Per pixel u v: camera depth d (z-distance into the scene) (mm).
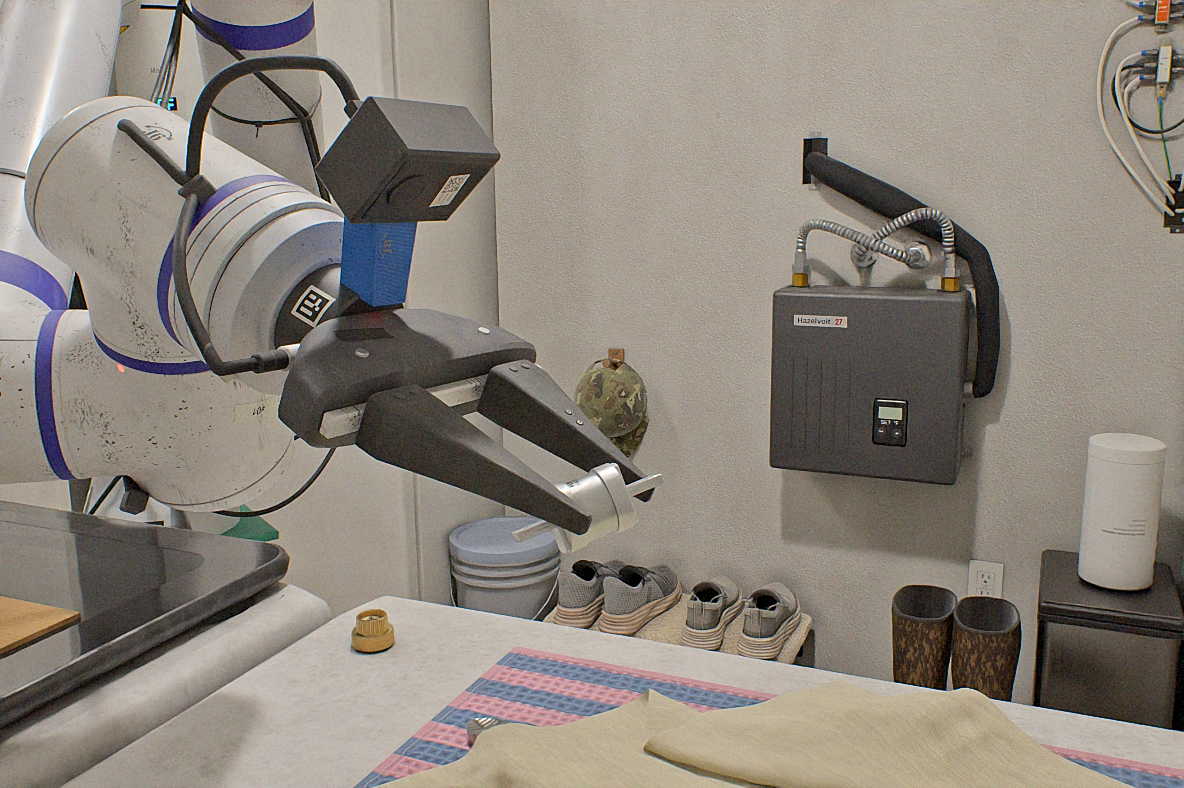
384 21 2261
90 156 527
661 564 2591
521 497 427
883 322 2169
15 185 682
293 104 1075
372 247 478
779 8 2275
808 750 576
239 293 480
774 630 2270
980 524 2315
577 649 753
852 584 2456
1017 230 2172
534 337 2663
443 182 473
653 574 2497
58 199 531
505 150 2596
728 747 596
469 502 2740
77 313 615
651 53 2405
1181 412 2117
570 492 436
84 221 523
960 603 2070
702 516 2574
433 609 832
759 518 2516
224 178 510
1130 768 588
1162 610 1918
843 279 2331
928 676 2051
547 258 2607
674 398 2544
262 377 517
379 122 438
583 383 2506
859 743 576
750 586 2558
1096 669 1954
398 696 686
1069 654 1968
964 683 2011
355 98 472
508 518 2746
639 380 2523
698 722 623
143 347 561
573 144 2522
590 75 2473
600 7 2432
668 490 2596
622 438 2594
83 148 530
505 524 2719
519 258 2637
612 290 2554
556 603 2651
